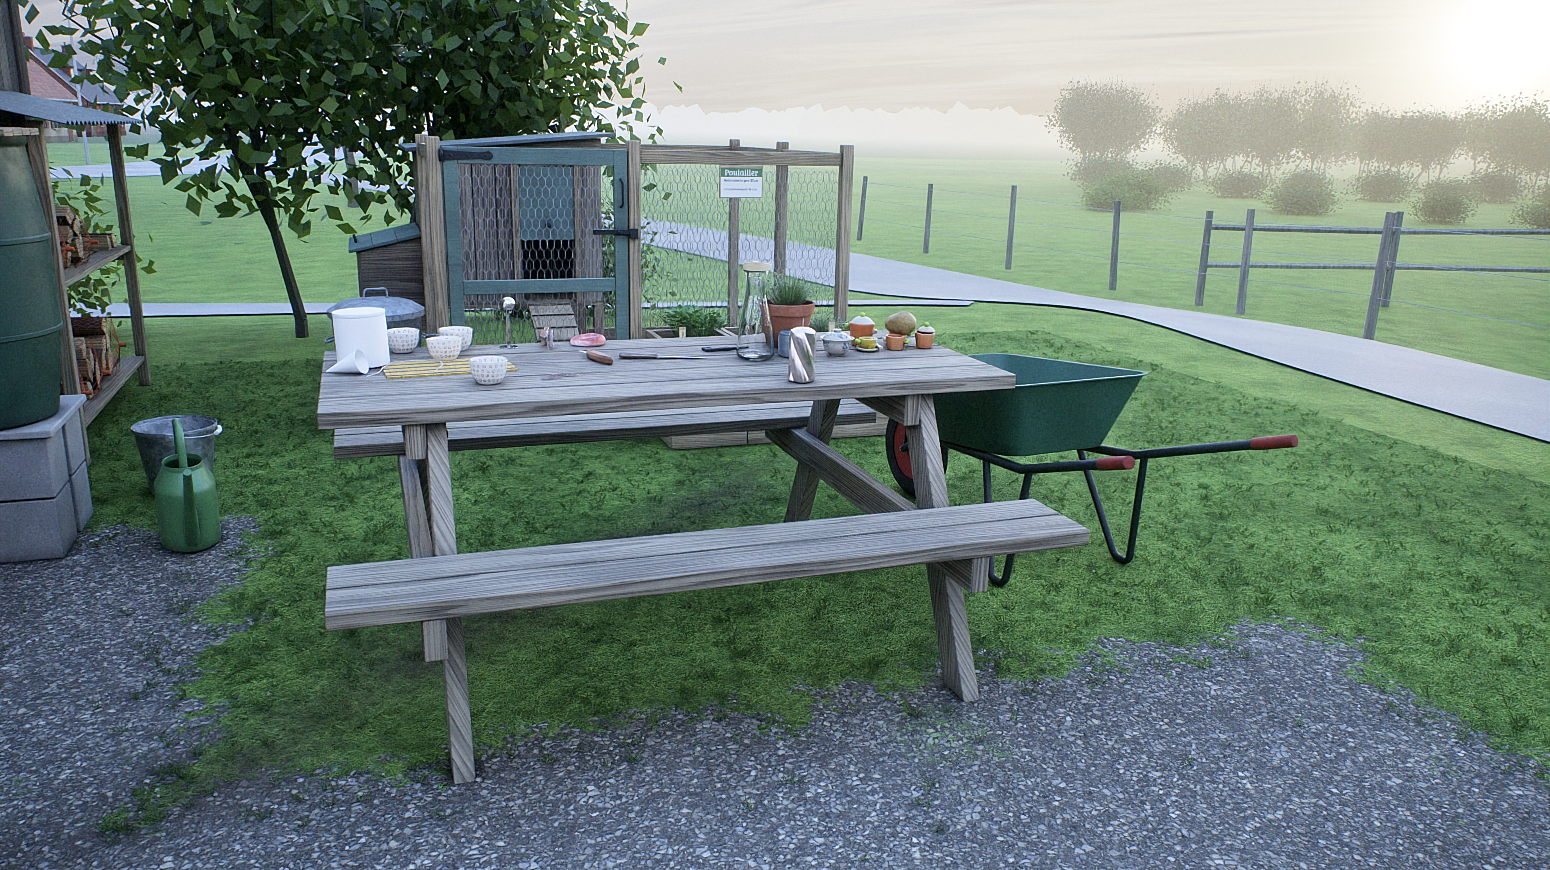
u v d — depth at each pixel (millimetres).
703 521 4073
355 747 2551
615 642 3101
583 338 3217
